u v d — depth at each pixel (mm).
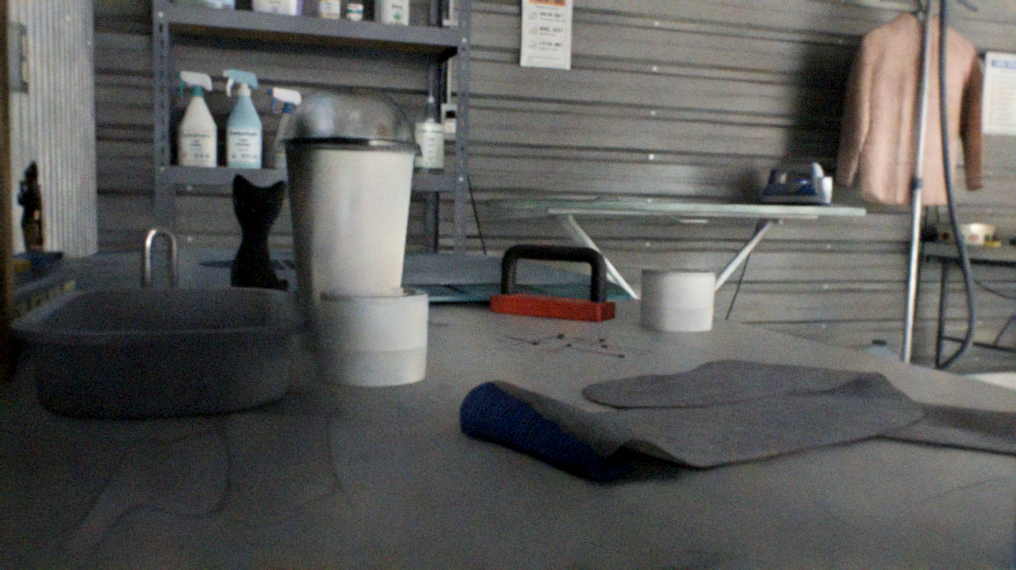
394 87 2711
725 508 283
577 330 687
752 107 3104
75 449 331
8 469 305
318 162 529
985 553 250
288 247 2664
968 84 3038
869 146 2891
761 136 3126
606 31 2906
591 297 744
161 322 540
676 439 354
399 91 2728
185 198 2555
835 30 3178
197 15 2178
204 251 1349
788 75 3155
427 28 2356
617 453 344
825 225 3243
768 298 3198
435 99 2731
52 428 360
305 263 547
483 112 2805
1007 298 3546
